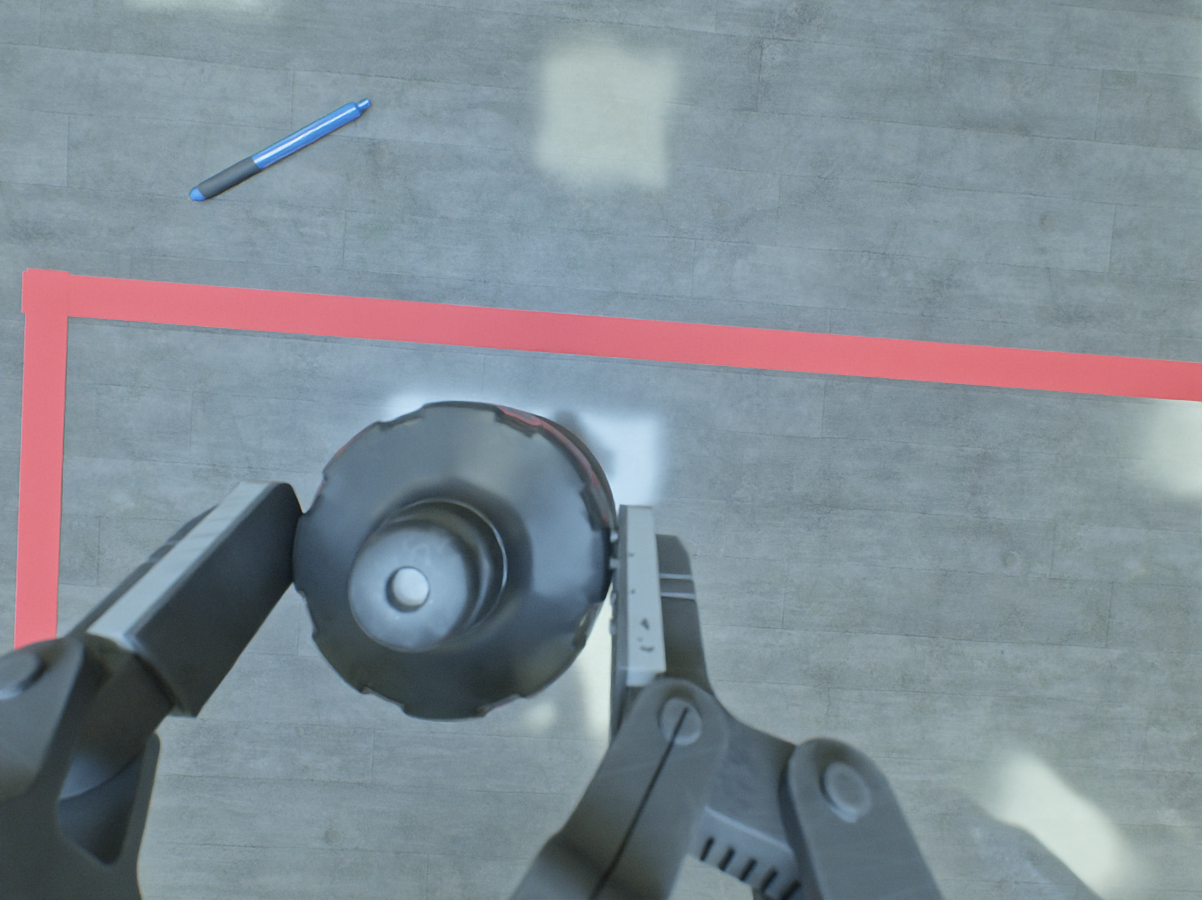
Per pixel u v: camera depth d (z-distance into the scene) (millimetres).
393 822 365
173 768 359
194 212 344
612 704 74
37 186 341
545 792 367
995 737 374
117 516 351
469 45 344
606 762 57
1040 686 373
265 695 359
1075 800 377
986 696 372
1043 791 376
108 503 350
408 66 344
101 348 346
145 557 353
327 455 353
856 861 51
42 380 346
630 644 71
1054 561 369
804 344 358
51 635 353
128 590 79
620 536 89
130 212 343
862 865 50
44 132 340
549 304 353
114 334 346
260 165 337
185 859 362
